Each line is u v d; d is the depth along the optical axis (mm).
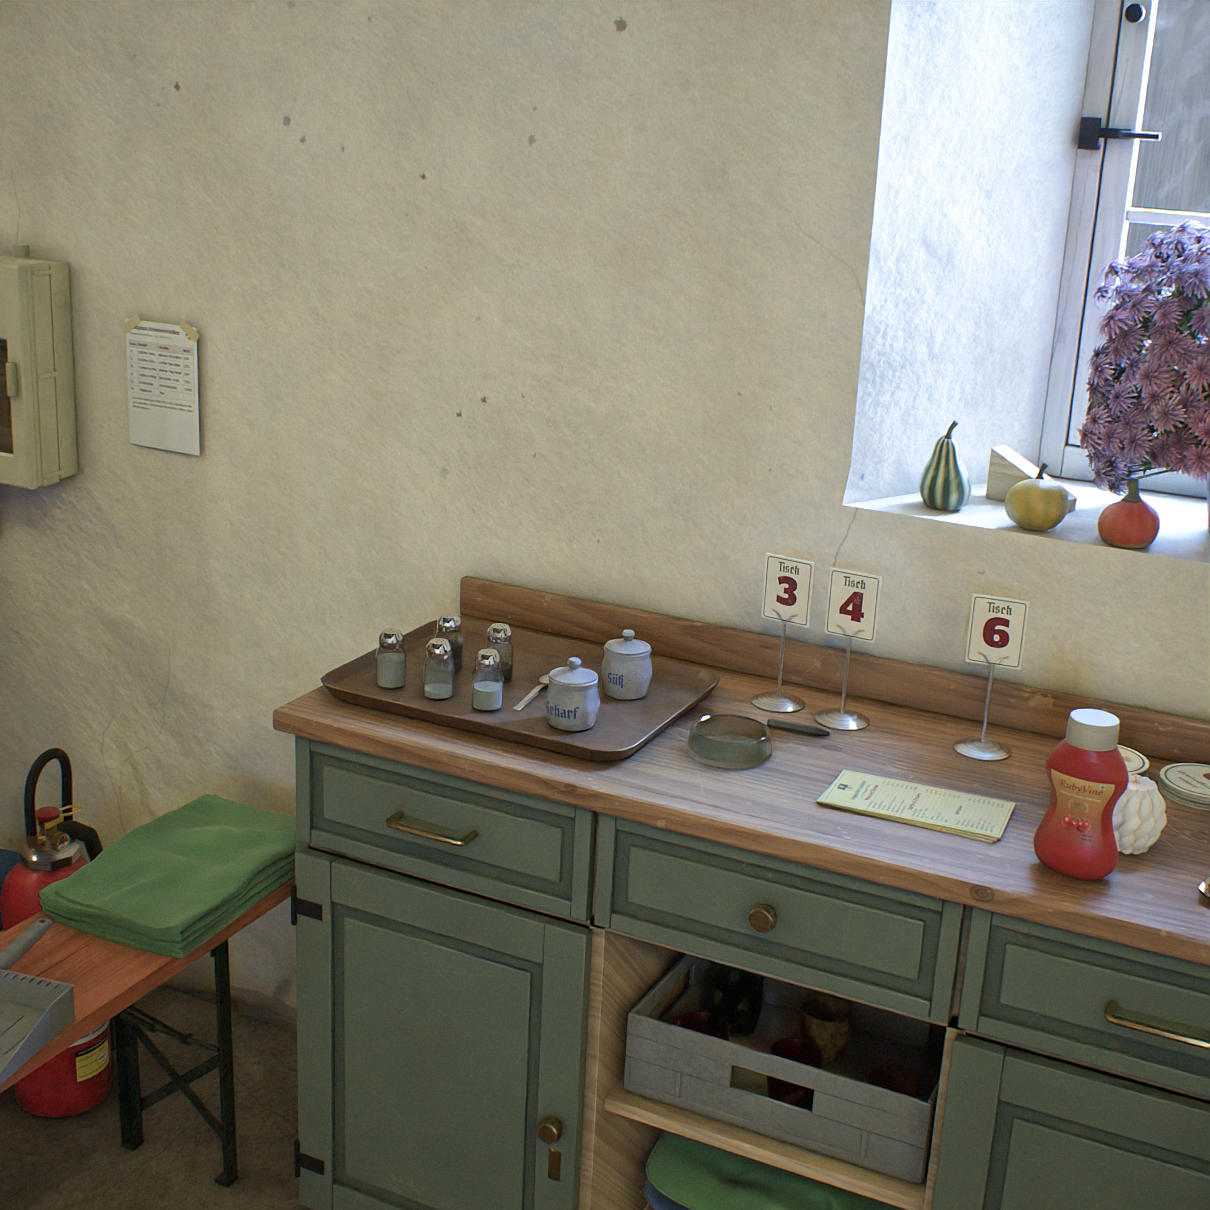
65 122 2729
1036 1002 1827
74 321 2832
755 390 2319
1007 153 2320
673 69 2253
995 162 2312
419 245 2499
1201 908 1776
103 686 3018
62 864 2650
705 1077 2129
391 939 2213
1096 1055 1809
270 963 3008
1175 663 2155
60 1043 2150
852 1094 2039
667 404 2383
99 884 2445
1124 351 2157
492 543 2570
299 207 2576
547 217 2392
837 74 2162
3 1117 2739
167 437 2791
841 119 2177
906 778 2072
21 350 2734
